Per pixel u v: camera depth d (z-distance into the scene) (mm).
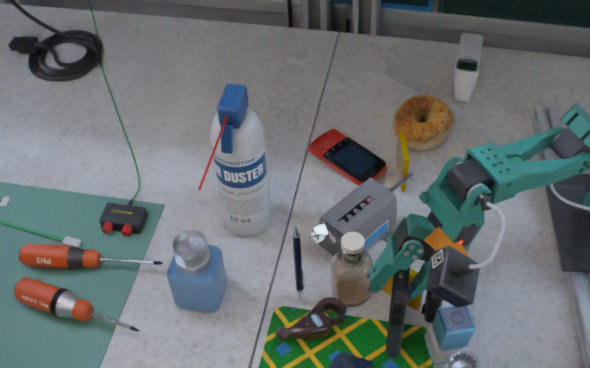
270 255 978
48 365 877
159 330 908
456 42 1354
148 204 1040
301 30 1296
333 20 1371
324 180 1062
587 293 893
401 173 1027
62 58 1269
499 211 672
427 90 1183
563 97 1163
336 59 1241
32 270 971
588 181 904
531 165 739
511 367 860
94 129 1148
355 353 875
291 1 1355
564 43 1309
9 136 1144
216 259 894
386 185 1053
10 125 1161
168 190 1059
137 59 1259
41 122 1163
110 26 1324
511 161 744
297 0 1357
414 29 1352
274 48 1265
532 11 1277
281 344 887
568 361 861
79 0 1451
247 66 1236
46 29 1327
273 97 1183
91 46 1259
